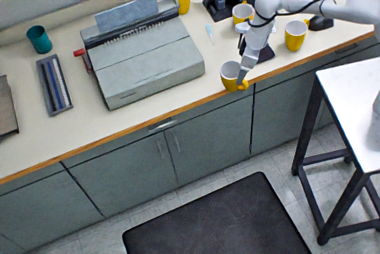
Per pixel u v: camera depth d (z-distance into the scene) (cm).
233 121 199.7
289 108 211.7
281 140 238.7
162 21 172.3
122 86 158.3
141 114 162.1
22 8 181.0
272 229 221.8
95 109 165.6
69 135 160.2
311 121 188.7
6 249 211.8
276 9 120.7
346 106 154.0
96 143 159.0
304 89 202.3
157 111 162.1
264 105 199.2
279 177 238.6
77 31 190.4
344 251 213.3
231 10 186.1
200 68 164.4
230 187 237.1
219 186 239.4
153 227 229.0
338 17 101.8
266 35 130.4
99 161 181.2
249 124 208.4
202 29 183.2
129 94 159.8
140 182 211.5
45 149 157.9
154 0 166.7
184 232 225.7
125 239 227.4
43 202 189.8
